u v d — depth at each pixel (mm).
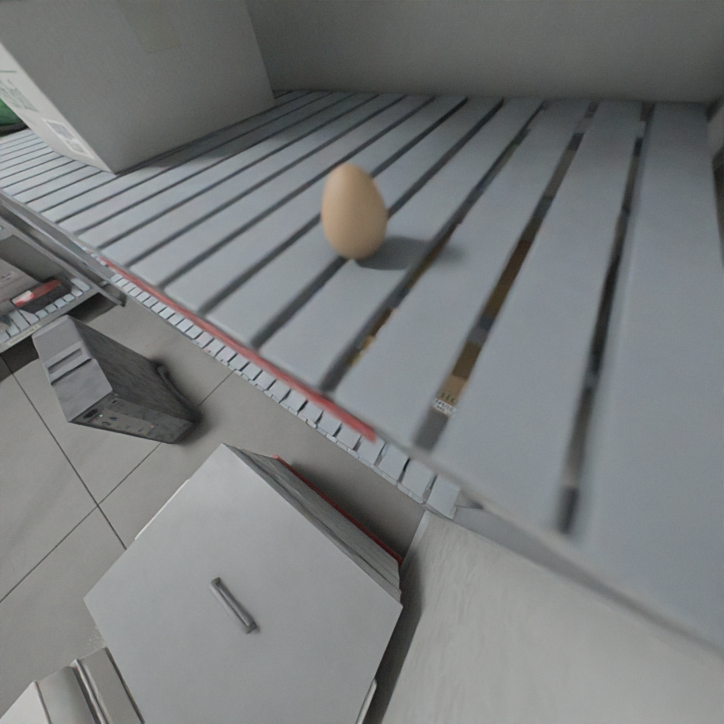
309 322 141
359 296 148
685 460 87
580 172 204
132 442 1225
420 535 902
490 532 266
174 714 430
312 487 920
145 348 1567
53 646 843
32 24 226
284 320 154
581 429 302
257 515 584
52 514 1075
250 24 350
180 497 622
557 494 95
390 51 384
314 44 431
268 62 497
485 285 143
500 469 91
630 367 108
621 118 257
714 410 95
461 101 345
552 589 226
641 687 136
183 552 558
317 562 525
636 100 281
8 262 1489
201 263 184
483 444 96
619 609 118
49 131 327
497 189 202
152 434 1062
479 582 354
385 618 470
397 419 105
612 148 222
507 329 125
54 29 235
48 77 244
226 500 608
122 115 292
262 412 1246
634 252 147
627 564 74
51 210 267
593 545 77
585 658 170
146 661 469
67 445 1249
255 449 1147
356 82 440
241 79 370
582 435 294
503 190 200
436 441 110
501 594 293
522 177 209
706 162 194
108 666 609
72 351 948
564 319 125
